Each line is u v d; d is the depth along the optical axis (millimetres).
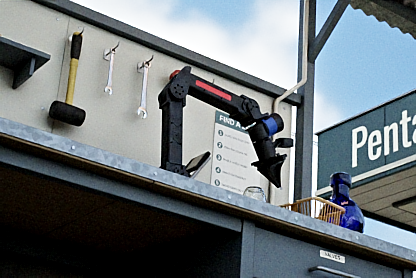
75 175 2076
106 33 3008
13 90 2735
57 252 2628
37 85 2790
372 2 3908
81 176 2085
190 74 2682
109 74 2905
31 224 2504
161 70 3099
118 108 2945
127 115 2957
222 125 3184
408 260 2589
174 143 2574
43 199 2306
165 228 2455
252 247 2316
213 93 2699
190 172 2805
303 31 3508
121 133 2922
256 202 2312
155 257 2641
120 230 2499
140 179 2129
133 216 2381
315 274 2424
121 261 2745
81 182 2080
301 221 2385
